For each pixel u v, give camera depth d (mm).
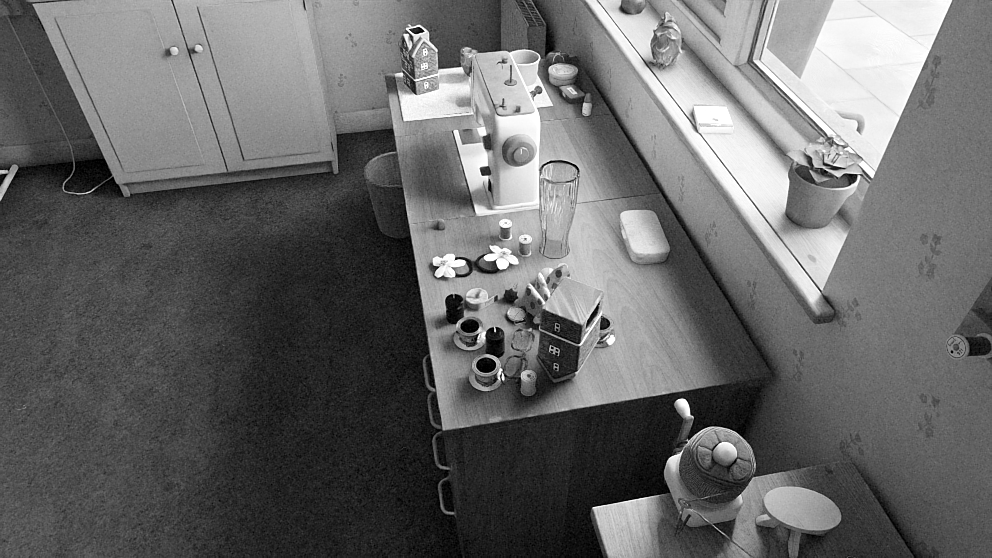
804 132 1326
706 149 1390
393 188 2479
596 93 1986
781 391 1257
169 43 2468
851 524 967
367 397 2118
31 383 2163
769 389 1299
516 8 2546
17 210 2808
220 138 2753
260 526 1815
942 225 835
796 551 926
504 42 2861
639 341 1296
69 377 2179
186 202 2843
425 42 1884
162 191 2899
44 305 2412
